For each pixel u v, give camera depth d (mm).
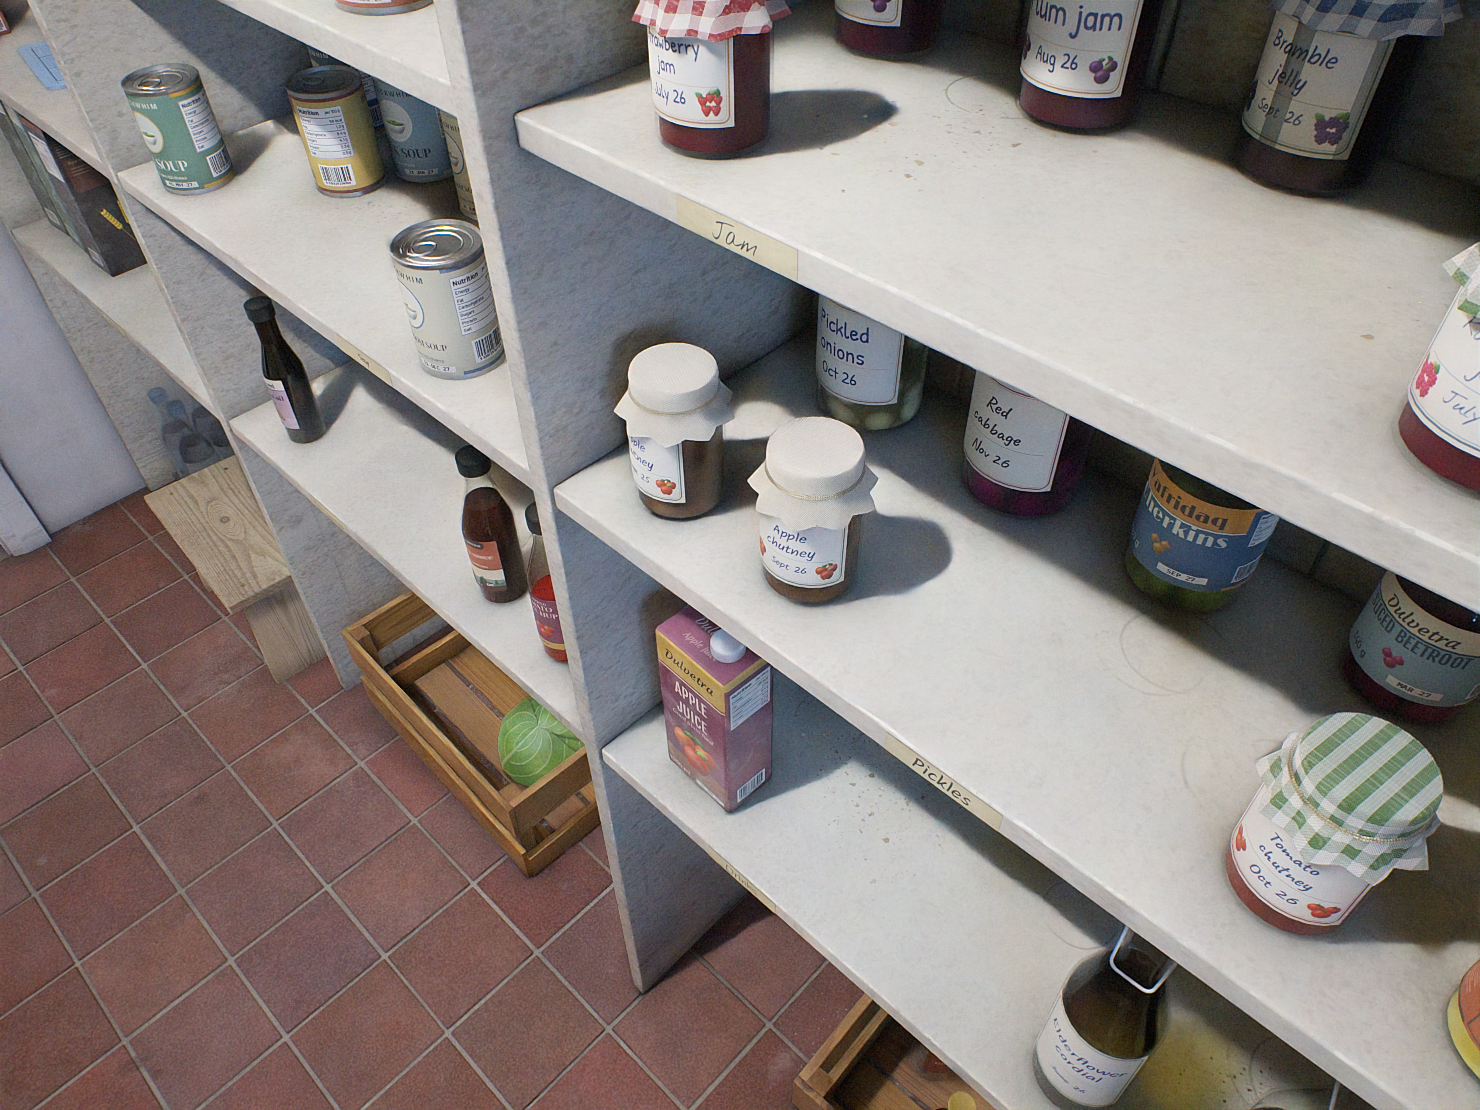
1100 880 582
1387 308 468
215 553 1782
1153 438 427
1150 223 522
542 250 691
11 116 1624
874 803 1015
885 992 889
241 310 1377
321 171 1122
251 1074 1421
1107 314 467
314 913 1579
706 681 884
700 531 776
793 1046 1442
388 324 970
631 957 1422
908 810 1009
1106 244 509
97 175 1612
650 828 1239
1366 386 428
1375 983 540
